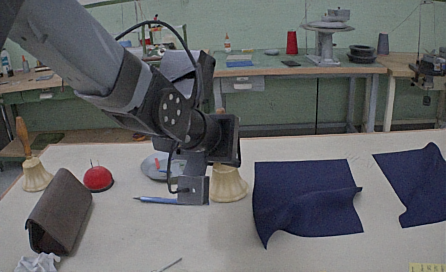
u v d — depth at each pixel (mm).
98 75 279
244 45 2493
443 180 577
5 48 2523
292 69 1941
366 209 537
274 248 478
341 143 765
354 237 479
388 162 666
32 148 2457
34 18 204
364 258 435
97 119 2781
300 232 498
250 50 2410
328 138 793
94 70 273
